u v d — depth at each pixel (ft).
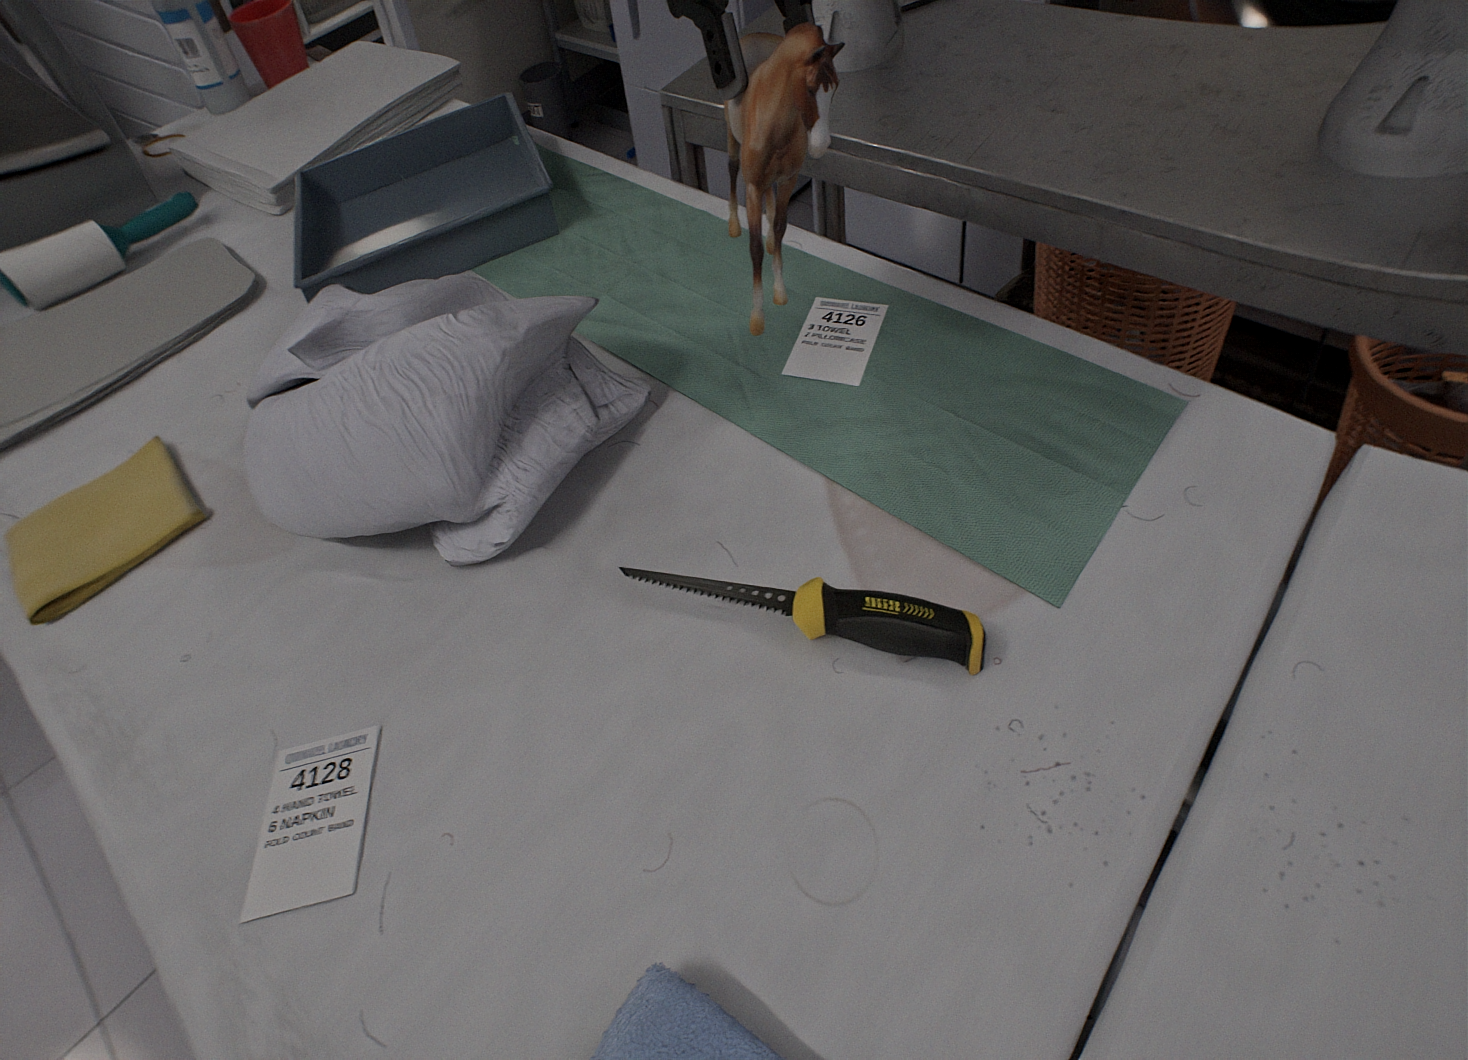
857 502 2.165
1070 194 2.865
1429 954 1.385
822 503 2.183
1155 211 2.725
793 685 1.857
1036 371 2.356
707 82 3.893
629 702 1.894
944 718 1.754
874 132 3.344
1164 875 1.526
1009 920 1.496
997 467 2.156
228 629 2.230
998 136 3.176
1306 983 1.372
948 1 4.063
